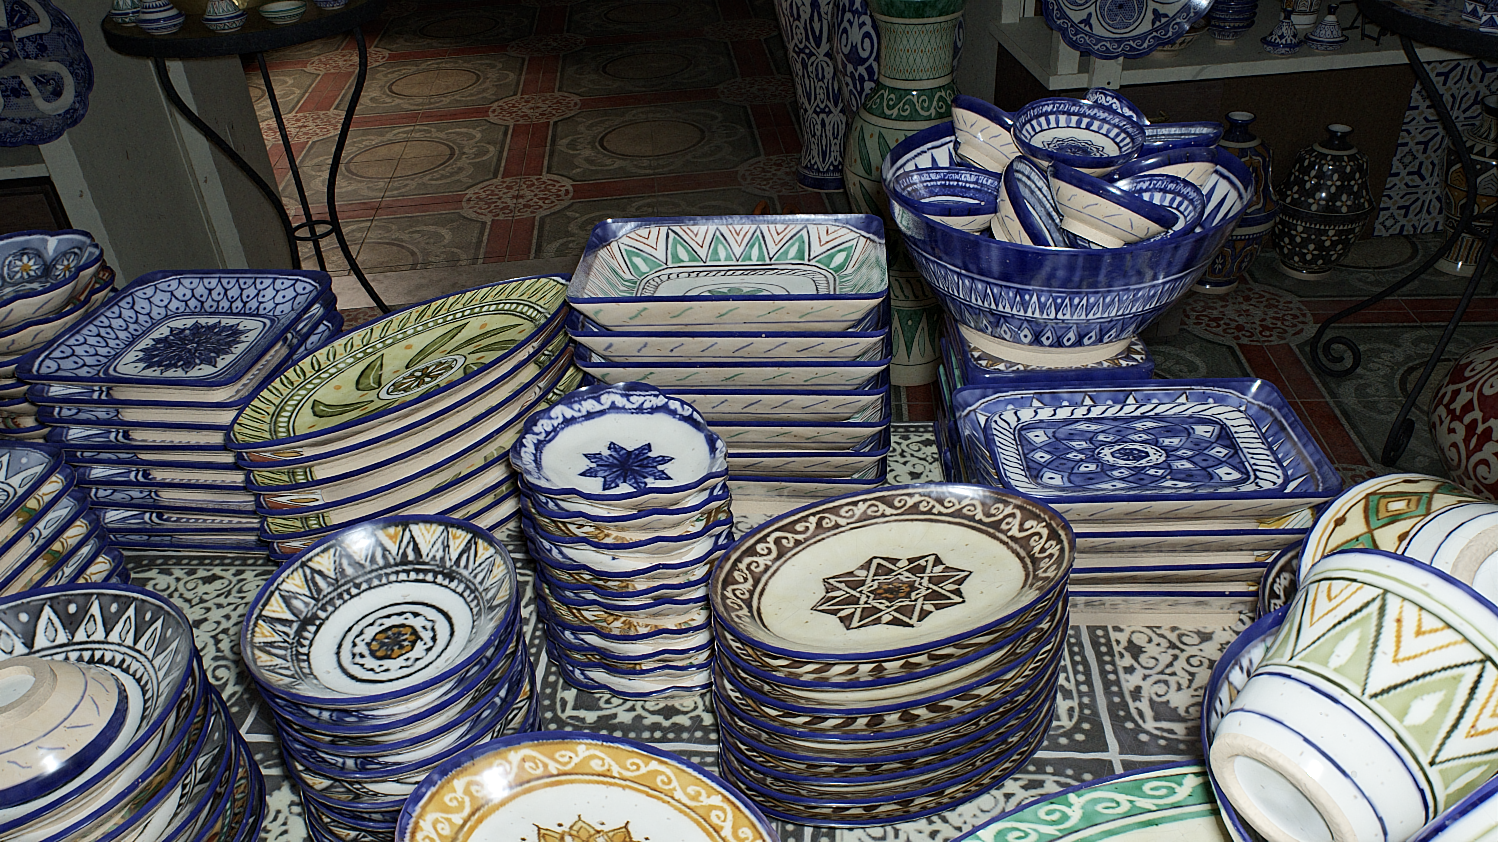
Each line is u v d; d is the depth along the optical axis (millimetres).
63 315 699
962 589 496
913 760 508
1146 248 563
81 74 1676
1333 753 261
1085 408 639
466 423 647
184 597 699
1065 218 595
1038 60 1973
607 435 572
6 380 724
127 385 626
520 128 3503
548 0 4868
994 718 500
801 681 455
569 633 584
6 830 393
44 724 434
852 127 1939
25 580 583
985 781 525
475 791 407
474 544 507
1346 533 341
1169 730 576
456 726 454
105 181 1877
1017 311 608
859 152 1918
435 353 694
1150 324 635
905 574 506
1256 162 2218
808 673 475
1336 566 295
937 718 484
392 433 618
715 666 506
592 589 544
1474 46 1465
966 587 497
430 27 4588
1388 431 1958
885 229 1963
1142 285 585
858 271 689
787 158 3178
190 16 1678
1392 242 2557
